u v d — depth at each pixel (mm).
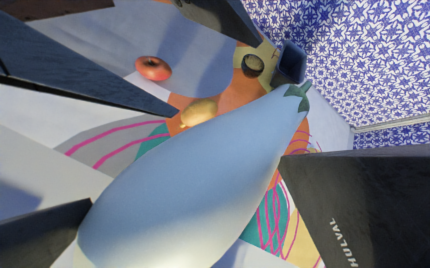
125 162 238
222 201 50
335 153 53
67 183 198
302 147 512
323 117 675
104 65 266
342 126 759
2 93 192
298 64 552
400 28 393
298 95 110
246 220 61
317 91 733
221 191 51
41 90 58
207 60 404
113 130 243
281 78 455
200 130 64
